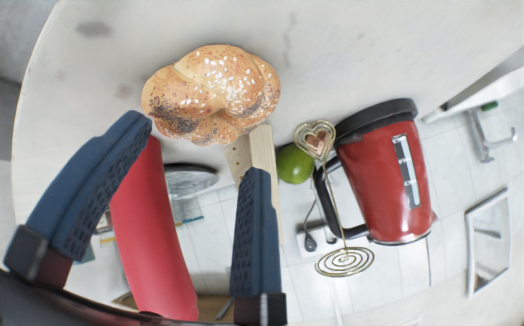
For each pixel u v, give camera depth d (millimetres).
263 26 65
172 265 109
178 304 100
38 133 56
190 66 63
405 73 127
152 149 125
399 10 57
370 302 467
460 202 401
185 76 66
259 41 74
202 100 74
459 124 410
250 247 55
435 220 208
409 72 126
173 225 129
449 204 415
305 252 501
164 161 197
